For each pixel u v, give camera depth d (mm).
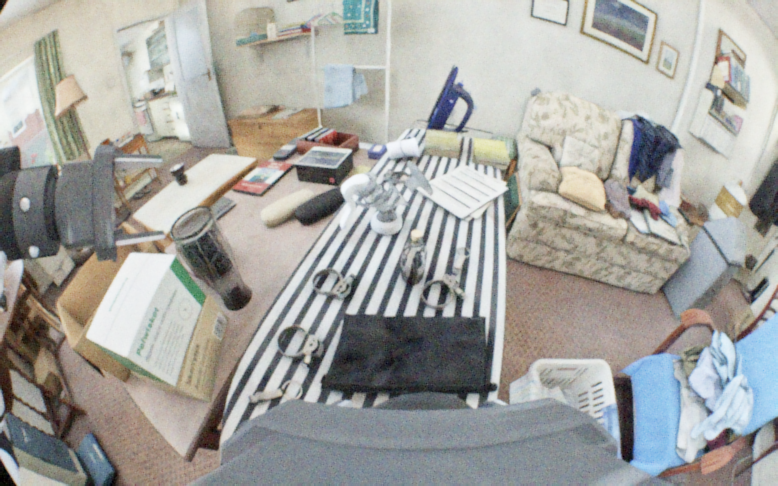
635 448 492
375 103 2063
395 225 508
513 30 1330
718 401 274
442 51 1610
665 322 1087
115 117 1491
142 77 2626
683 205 1237
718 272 746
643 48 950
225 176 801
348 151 781
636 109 1282
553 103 1287
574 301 1281
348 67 1672
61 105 616
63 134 829
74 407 378
